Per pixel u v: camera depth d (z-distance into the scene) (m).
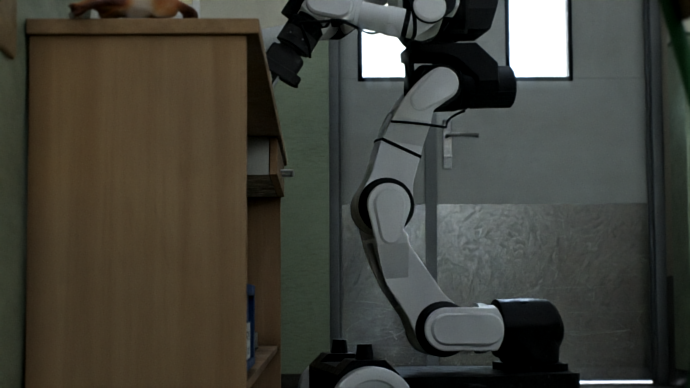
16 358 1.756
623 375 4.870
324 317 4.523
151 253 1.797
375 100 4.942
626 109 4.951
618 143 4.940
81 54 1.818
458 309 2.956
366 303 4.881
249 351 2.195
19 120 1.779
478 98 3.056
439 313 2.947
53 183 1.803
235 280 1.795
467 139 4.935
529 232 4.908
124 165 1.806
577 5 4.980
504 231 4.908
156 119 1.812
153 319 1.790
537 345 3.000
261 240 3.563
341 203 4.882
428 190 4.911
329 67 4.896
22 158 1.796
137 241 1.798
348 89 4.945
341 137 4.930
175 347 1.787
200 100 1.814
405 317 3.009
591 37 4.971
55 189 1.802
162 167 1.807
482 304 3.041
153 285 1.794
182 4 1.873
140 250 1.797
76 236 1.798
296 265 4.536
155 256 1.797
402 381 2.720
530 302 3.046
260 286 3.553
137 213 1.801
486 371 3.010
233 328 1.790
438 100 2.989
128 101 1.813
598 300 4.891
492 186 4.922
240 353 1.788
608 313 4.888
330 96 4.887
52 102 1.812
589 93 4.954
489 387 2.817
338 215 4.853
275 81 2.771
